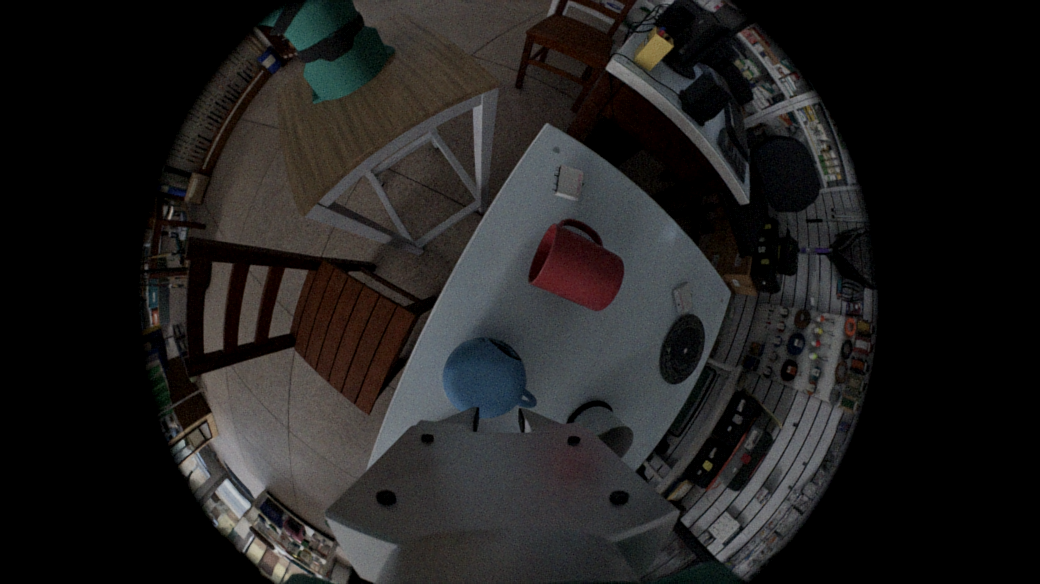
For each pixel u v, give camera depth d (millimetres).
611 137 703
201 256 128
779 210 551
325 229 934
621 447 296
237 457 853
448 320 314
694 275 361
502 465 71
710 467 623
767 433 427
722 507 466
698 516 561
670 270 351
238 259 242
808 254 508
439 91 244
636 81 322
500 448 85
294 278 929
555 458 75
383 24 191
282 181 841
